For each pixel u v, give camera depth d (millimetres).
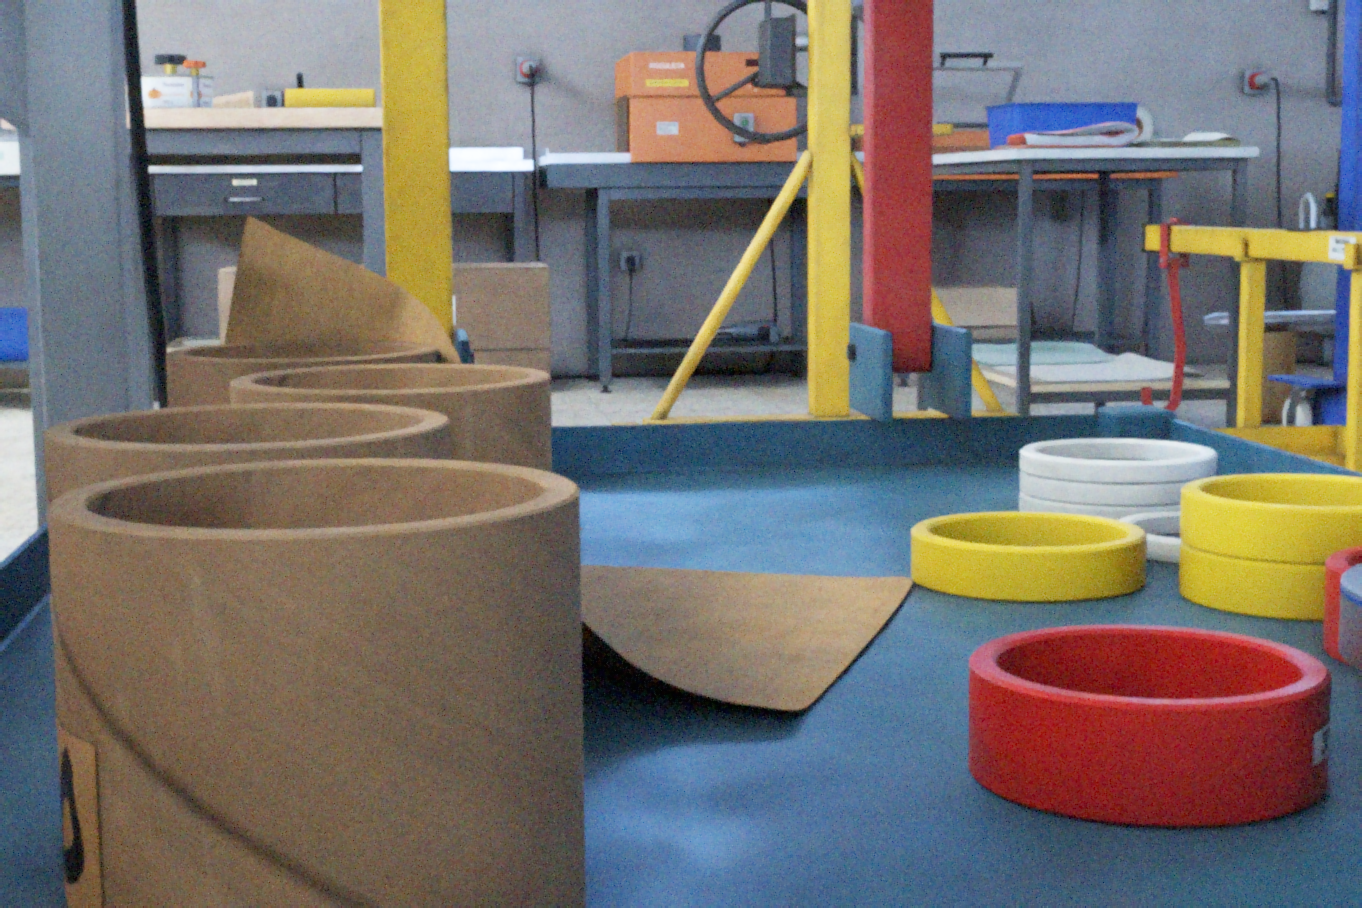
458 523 306
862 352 1123
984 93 8008
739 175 7236
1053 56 8026
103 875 315
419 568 302
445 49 1083
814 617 707
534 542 318
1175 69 8100
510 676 315
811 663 634
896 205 1126
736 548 854
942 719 573
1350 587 506
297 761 300
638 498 997
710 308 7968
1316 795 488
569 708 332
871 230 1126
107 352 1441
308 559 297
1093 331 7977
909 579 765
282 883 303
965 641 673
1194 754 469
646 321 7941
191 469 369
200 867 304
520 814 319
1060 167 5084
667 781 515
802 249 7988
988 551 737
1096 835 468
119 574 304
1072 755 478
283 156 4208
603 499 995
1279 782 477
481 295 4826
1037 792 485
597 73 7795
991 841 465
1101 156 5074
